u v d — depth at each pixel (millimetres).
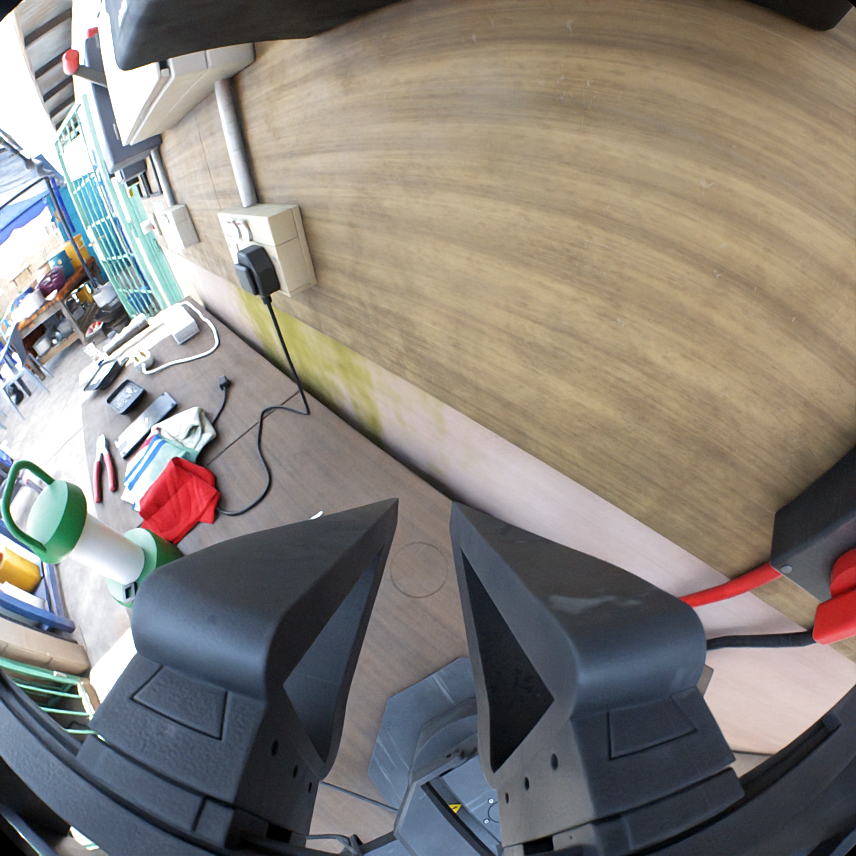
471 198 156
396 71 118
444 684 267
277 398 530
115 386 588
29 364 1935
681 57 51
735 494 150
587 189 116
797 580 101
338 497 414
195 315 754
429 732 200
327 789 196
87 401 563
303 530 58
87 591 962
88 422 516
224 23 60
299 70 142
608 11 51
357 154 177
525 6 64
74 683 590
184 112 231
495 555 57
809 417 96
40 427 1678
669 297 123
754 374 110
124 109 173
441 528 385
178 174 385
